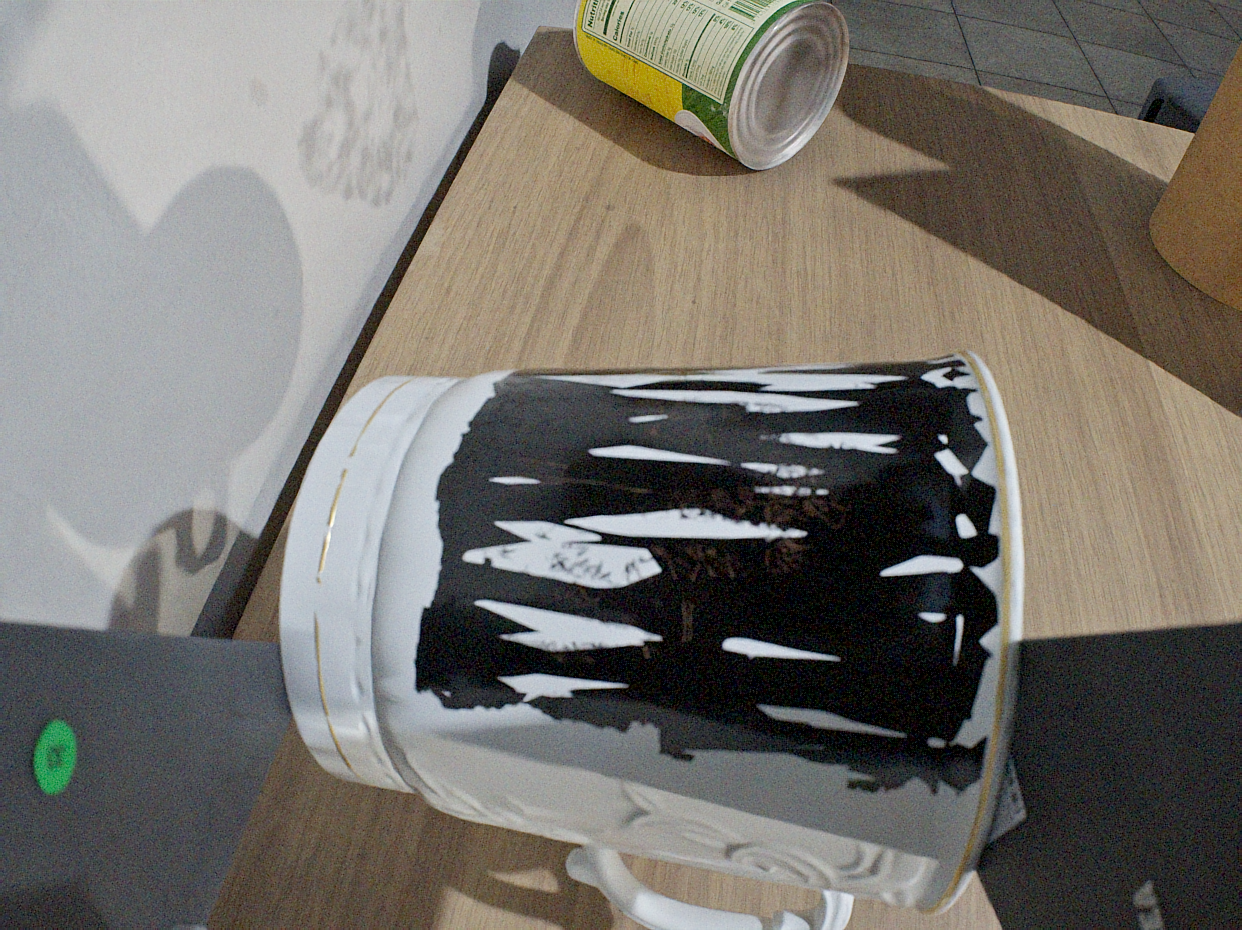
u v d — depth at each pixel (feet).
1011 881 0.268
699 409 0.352
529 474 0.341
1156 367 0.989
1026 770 0.265
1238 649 0.172
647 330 0.982
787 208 1.149
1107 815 0.218
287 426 0.879
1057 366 0.979
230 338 0.735
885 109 1.348
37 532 0.516
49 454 0.519
